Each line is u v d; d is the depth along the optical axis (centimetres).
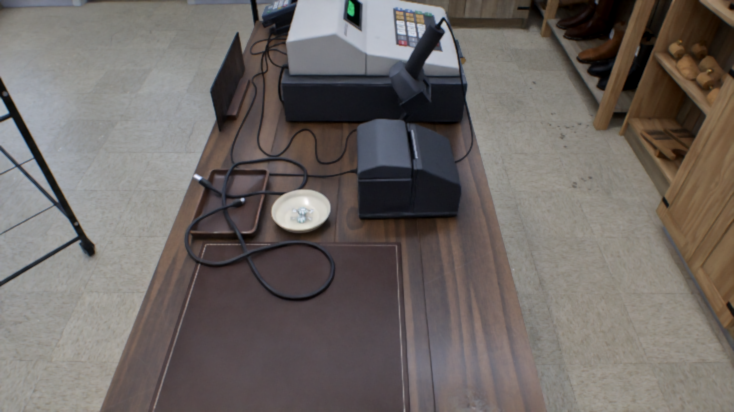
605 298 194.4
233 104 122.3
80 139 270.9
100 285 198.1
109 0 417.8
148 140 270.2
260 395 69.2
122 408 68.1
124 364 73.0
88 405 161.8
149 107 294.6
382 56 110.4
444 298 82.1
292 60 111.0
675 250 212.8
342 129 117.4
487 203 98.9
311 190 97.8
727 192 171.3
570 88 312.4
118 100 300.4
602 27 326.6
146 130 277.1
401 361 73.2
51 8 407.8
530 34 370.0
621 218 227.2
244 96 127.2
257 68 139.1
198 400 68.6
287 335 76.3
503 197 237.3
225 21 385.2
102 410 67.8
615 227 222.9
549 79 320.5
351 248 89.4
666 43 237.8
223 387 70.0
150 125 280.7
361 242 90.5
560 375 170.6
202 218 92.3
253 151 111.0
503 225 223.7
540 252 211.9
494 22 376.9
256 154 110.2
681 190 198.7
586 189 241.8
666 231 219.5
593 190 241.3
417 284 84.2
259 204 95.3
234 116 119.2
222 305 80.3
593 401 163.7
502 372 72.4
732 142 169.6
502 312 80.1
